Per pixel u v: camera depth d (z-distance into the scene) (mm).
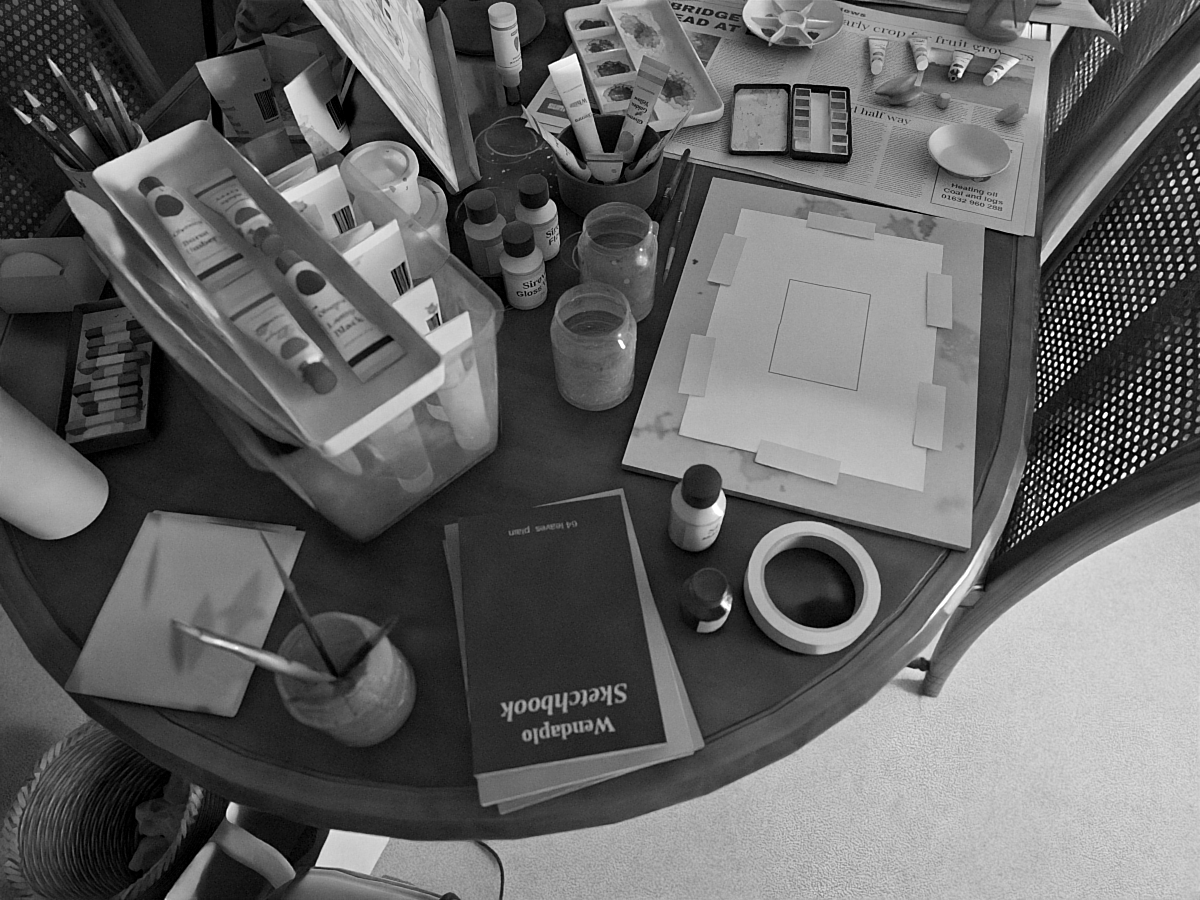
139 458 670
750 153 857
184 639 579
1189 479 635
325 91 701
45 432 579
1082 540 772
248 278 543
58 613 597
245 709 557
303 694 401
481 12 976
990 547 623
